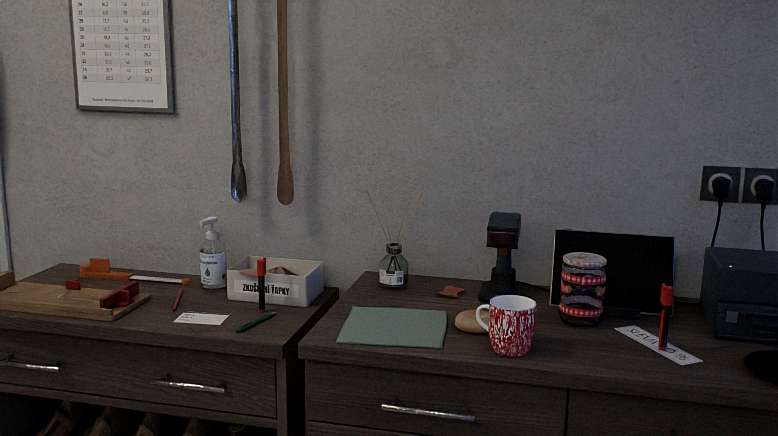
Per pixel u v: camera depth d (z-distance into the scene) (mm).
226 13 1840
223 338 1579
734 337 1466
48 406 2051
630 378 1297
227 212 1951
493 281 1703
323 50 1804
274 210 1919
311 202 1892
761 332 1452
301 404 1687
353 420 1457
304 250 1924
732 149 1641
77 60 1942
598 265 1487
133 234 2028
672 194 1690
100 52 1923
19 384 1752
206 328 1633
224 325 1652
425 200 1823
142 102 1925
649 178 1694
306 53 1815
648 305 1581
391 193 1839
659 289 1586
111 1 1887
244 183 1864
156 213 1999
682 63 1628
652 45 1635
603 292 1514
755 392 1252
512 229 1599
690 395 1277
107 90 1941
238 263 1861
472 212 1803
